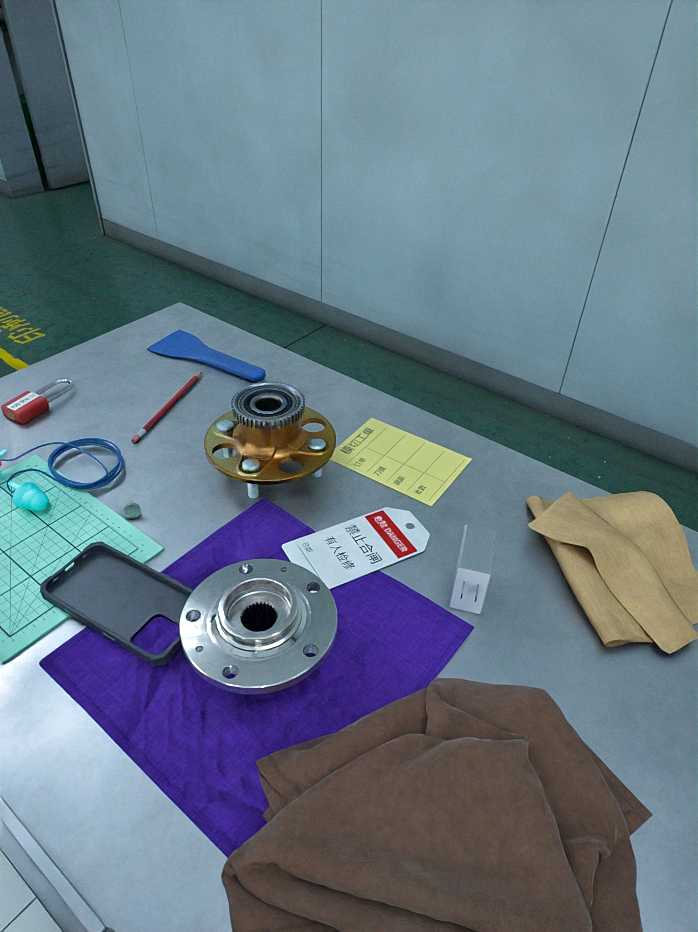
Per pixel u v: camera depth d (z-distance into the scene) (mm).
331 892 414
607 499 712
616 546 629
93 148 3370
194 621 573
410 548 666
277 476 688
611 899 422
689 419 2082
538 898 395
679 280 1894
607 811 449
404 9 2006
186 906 419
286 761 481
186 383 890
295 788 462
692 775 493
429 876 403
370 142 2315
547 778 467
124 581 619
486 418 2380
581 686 549
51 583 612
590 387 2248
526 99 1912
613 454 2230
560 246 2067
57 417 833
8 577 623
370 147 2325
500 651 574
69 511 696
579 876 421
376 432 822
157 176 3156
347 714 524
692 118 1679
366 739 487
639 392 2144
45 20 3848
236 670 491
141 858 440
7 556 644
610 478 2130
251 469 688
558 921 384
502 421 2368
